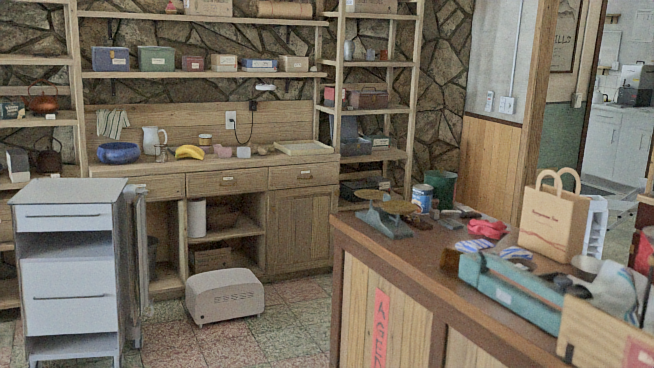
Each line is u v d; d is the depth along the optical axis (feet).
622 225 18.218
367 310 8.082
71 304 9.346
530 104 14.164
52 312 9.328
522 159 14.534
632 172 21.351
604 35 24.081
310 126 14.198
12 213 8.813
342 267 8.543
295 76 13.013
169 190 11.560
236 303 11.406
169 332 11.034
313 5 13.646
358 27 14.266
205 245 13.354
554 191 7.462
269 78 13.533
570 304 4.914
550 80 15.876
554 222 7.110
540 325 5.498
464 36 15.681
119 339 9.610
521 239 7.586
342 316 8.749
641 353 4.379
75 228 9.050
